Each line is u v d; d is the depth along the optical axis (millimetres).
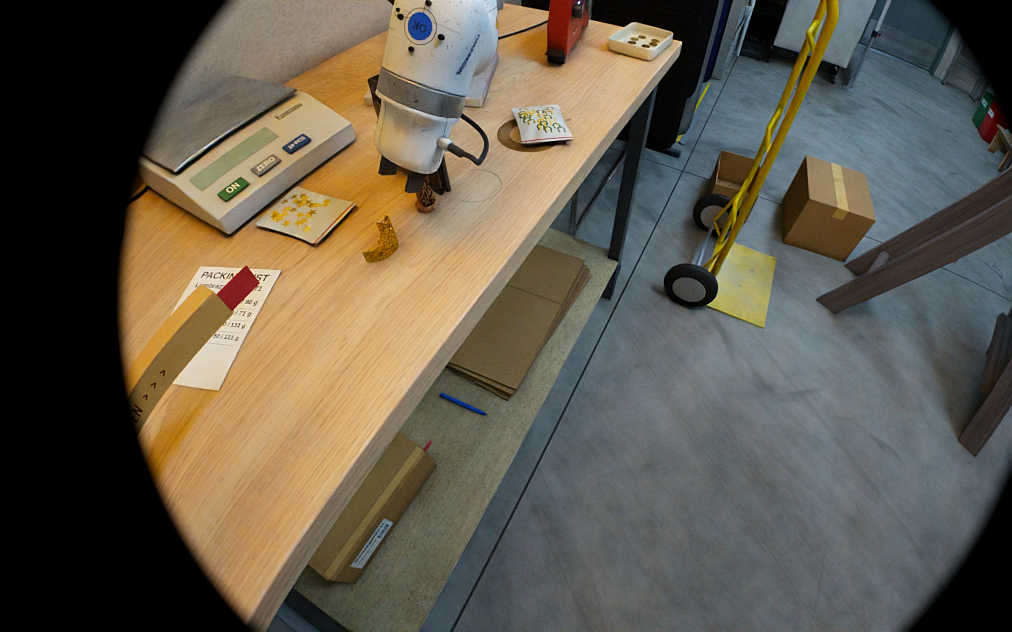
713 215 1725
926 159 2474
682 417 1283
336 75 679
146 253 404
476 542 1029
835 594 983
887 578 1003
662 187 2000
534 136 556
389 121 342
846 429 1286
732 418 1291
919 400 1364
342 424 313
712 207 1700
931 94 3309
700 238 1794
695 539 1068
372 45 766
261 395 321
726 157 1970
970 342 1545
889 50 3784
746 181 1485
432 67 308
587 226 1791
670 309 1542
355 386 334
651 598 975
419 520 862
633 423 1261
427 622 905
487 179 513
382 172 386
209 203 405
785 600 977
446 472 931
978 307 1675
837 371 1422
